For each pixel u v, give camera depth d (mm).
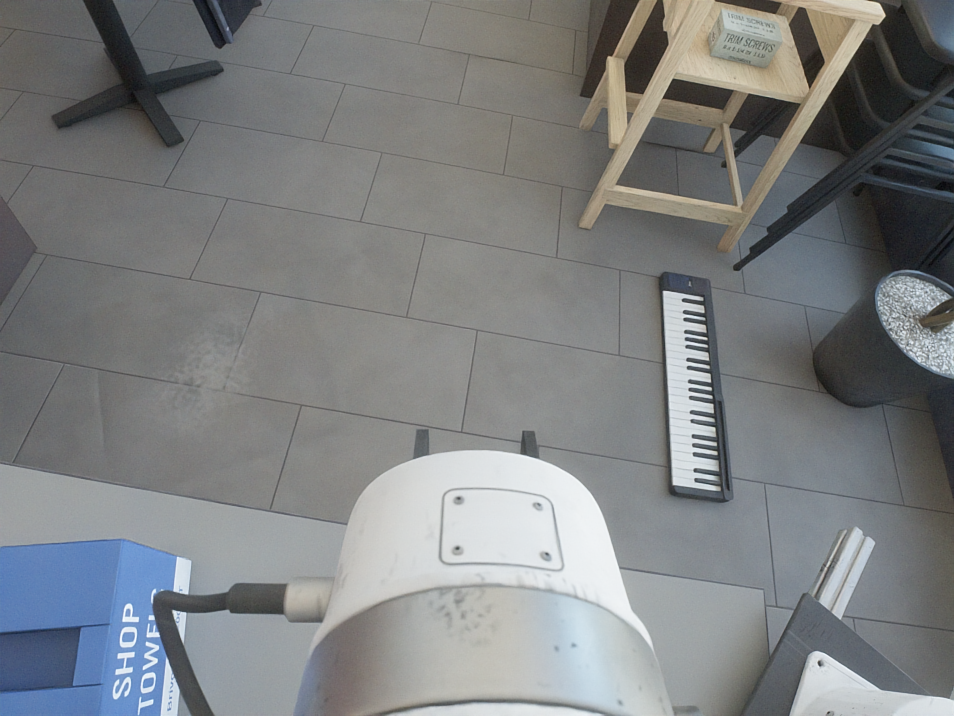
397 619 92
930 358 1255
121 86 1671
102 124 1659
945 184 1376
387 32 2020
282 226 1558
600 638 92
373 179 1678
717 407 1412
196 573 374
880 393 1376
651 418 1417
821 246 1777
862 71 1310
